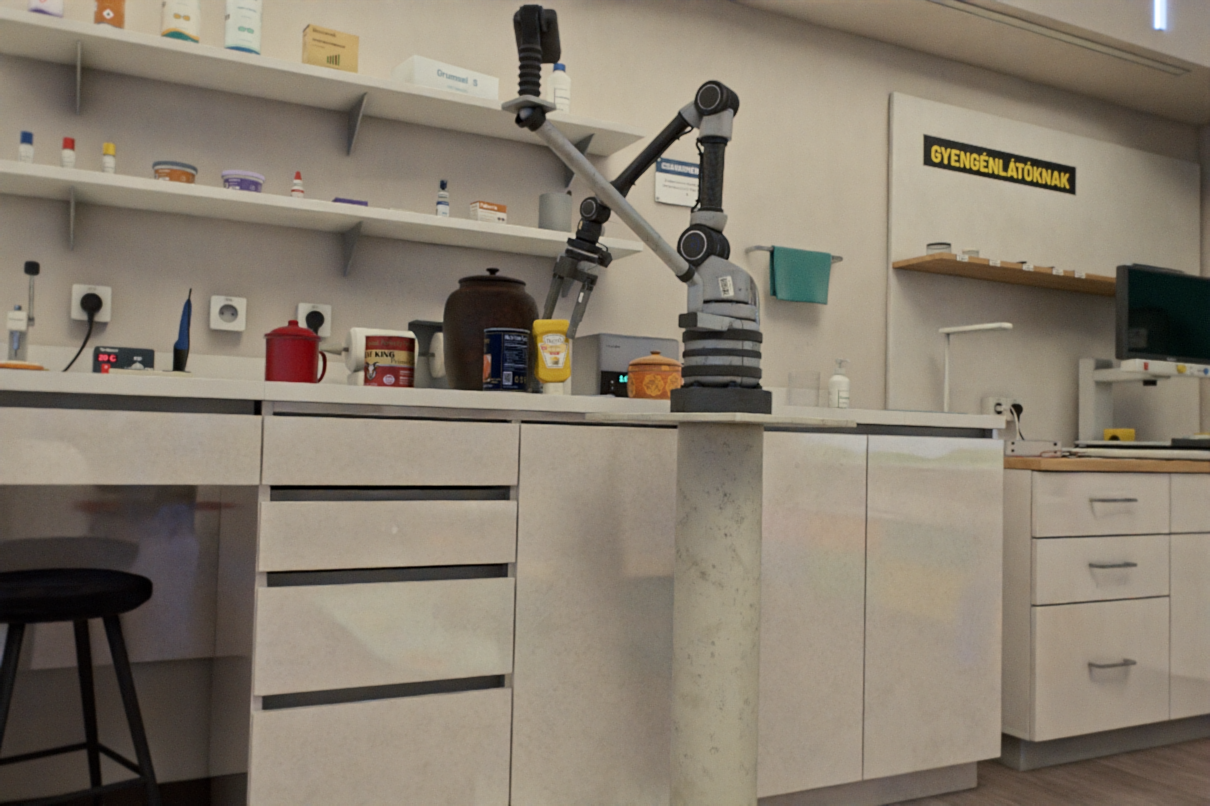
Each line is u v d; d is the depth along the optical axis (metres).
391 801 1.703
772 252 2.781
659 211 2.669
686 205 2.700
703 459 1.654
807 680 2.110
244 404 1.652
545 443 1.848
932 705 2.269
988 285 3.192
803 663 2.106
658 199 2.659
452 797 1.752
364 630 1.689
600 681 1.888
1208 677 2.810
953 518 2.311
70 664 1.989
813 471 2.129
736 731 1.634
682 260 1.595
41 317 2.007
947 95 3.159
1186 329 3.103
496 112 2.268
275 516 1.627
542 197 2.370
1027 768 2.559
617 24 2.623
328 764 1.657
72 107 2.041
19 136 1.997
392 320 2.333
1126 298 2.977
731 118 1.737
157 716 2.087
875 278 3.007
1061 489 2.552
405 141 2.356
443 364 2.172
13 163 1.816
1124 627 2.652
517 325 1.937
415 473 1.735
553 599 1.848
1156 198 3.587
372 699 1.737
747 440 1.657
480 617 1.783
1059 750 2.614
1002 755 2.599
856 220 2.978
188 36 2.008
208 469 1.582
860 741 2.171
